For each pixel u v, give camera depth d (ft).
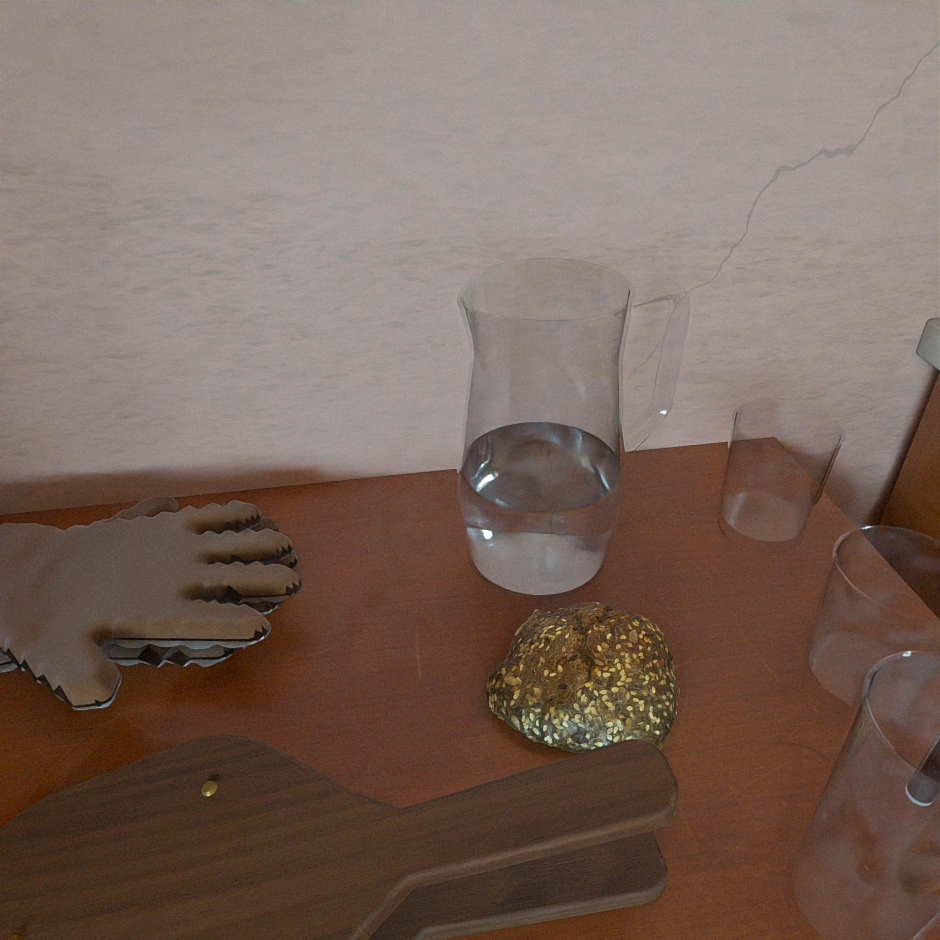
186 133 1.507
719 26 1.537
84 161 1.509
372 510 1.954
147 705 1.454
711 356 2.014
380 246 1.704
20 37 1.370
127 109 1.466
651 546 1.815
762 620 1.608
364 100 1.521
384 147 1.580
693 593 1.680
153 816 1.105
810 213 1.812
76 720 1.427
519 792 1.033
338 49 1.461
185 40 1.413
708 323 1.952
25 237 1.577
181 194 1.574
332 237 1.676
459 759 1.344
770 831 1.221
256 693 1.474
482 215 1.697
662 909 1.125
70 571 1.567
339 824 1.043
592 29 1.506
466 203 1.676
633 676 1.340
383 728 1.402
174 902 0.994
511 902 1.101
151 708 1.448
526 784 1.041
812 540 1.821
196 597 1.533
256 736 1.392
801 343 2.033
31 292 1.646
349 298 1.766
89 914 1.001
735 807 1.257
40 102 1.436
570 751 1.328
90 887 1.032
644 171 1.692
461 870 0.972
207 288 1.701
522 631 1.531
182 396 1.850
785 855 1.188
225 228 1.629
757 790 1.282
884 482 2.397
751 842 1.207
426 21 1.455
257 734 1.395
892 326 2.044
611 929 1.103
